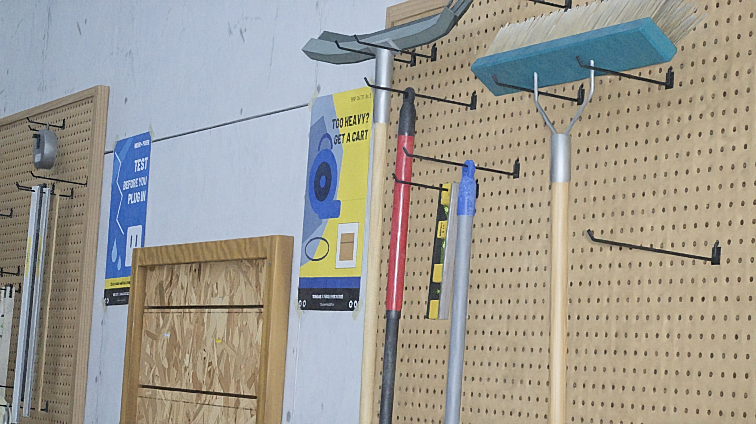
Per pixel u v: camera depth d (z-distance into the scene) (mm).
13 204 5585
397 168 3064
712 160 2537
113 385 4705
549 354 2856
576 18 2701
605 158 2771
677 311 2574
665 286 2605
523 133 2988
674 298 2584
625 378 2670
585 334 2773
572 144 2855
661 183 2638
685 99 2606
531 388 2892
